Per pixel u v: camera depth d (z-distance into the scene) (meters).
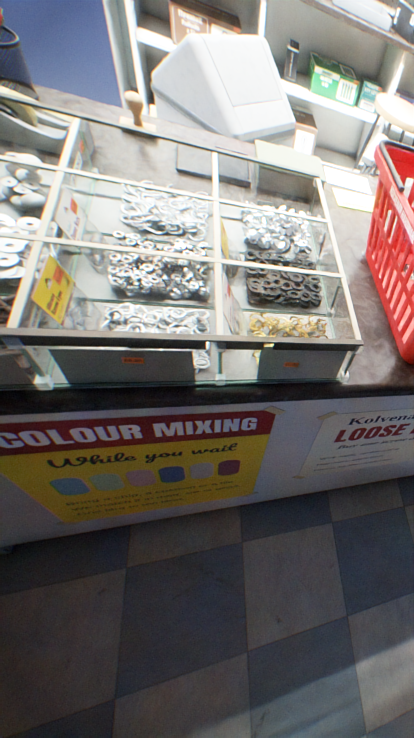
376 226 0.770
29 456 0.585
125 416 0.565
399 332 0.720
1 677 0.837
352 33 2.076
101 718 0.863
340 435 0.878
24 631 0.887
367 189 1.021
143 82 1.828
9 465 0.591
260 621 1.082
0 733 0.796
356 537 1.324
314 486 1.207
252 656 1.033
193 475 0.839
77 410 0.472
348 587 1.226
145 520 1.025
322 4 1.707
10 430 0.515
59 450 0.594
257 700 0.988
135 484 0.793
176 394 0.512
